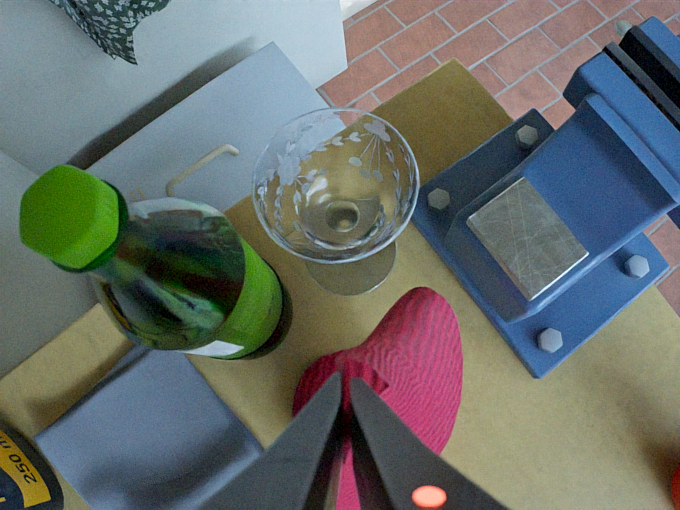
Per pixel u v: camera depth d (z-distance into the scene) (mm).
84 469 329
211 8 899
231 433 325
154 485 318
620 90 237
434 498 71
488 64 1336
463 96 377
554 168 271
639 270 314
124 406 337
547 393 323
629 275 319
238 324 218
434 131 372
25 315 616
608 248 263
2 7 634
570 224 272
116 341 355
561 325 319
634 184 244
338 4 1110
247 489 75
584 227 268
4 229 699
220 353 246
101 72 863
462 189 345
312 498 78
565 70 1314
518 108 1298
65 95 851
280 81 934
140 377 341
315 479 80
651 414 313
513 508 308
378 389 117
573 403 320
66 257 127
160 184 906
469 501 70
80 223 126
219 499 72
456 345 230
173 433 331
